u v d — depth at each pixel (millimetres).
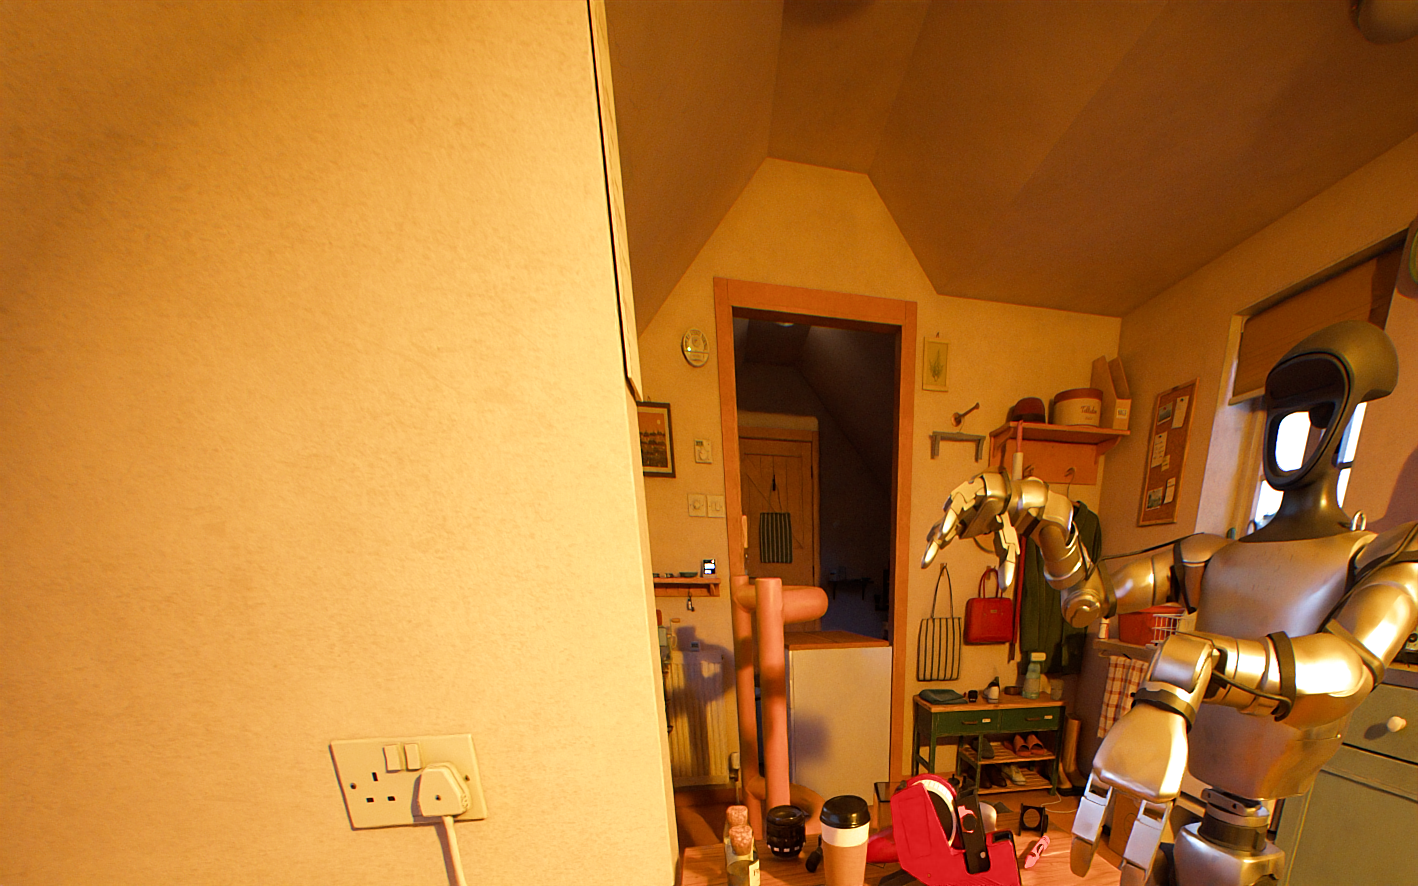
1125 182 2059
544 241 566
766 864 812
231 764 632
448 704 666
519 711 686
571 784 725
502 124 535
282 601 601
